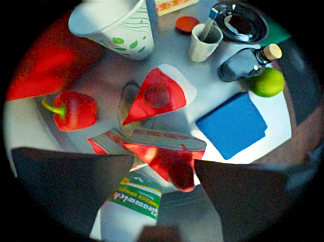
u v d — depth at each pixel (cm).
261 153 18.3
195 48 10.6
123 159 7.2
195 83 15.9
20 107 12.7
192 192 30.3
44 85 11.0
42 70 8.5
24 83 7.3
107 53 15.4
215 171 5.7
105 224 9.1
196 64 14.9
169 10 11.4
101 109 18.7
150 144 9.4
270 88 10.3
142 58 14.6
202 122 16.4
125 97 17.5
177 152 9.4
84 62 13.8
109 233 7.9
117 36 6.9
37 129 15.5
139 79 16.5
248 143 16.7
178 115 17.7
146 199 15.7
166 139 11.6
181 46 14.2
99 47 13.1
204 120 16.2
